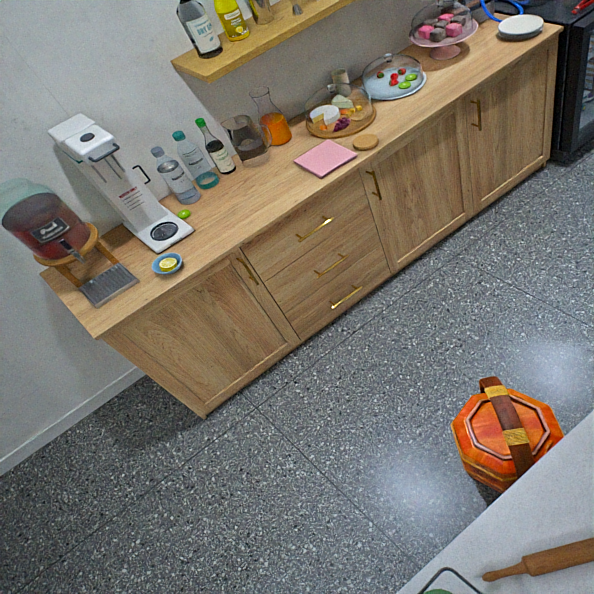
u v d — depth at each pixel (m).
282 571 2.008
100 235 2.148
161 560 2.132
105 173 1.854
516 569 1.075
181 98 2.025
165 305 1.922
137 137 2.010
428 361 2.417
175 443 2.444
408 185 2.374
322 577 1.966
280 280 2.215
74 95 1.801
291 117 2.371
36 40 1.650
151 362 2.044
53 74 1.729
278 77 2.220
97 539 2.244
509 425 1.661
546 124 2.744
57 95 1.771
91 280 1.959
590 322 2.364
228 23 1.844
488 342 2.411
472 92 2.258
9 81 1.669
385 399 2.348
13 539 2.329
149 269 1.956
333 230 2.234
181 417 2.522
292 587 1.967
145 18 1.796
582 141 2.889
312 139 2.239
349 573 1.954
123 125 1.954
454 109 2.252
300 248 2.175
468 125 2.369
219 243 1.961
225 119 2.183
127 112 1.936
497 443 1.756
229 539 2.124
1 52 1.615
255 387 2.533
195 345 2.147
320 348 2.588
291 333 2.472
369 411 2.329
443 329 2.504
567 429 2.101
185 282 1.899
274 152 2.242
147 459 2.425
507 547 1.126
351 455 2.226
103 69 1.809
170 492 2.302
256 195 2.090
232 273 2.040
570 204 2.810
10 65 1.647
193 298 1.994
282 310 2.336
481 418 1.819
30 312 2.161
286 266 2.188
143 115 1.976
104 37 1.756
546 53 2.420
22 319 2.158
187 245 1.993
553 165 3.015
